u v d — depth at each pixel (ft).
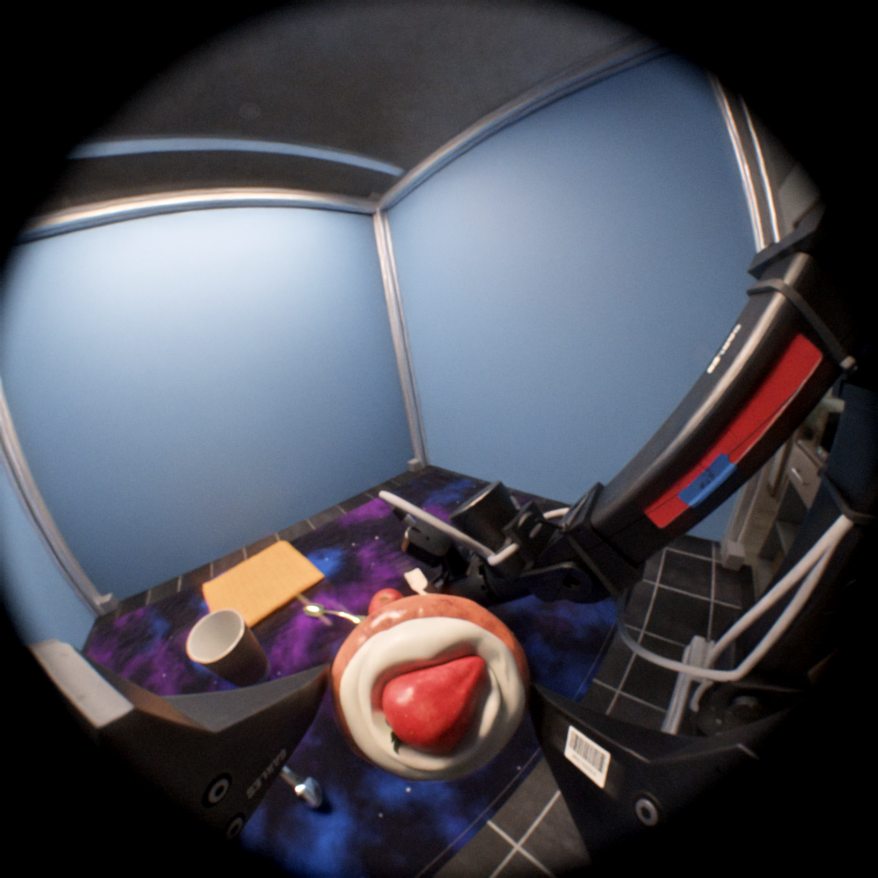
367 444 2.885
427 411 3.082
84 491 1.066
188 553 1.709
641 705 0.567
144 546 1.429
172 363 1.531
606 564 0.465
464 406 2.621
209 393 1.779
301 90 1.426
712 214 0.691
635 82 0.529
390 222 2.483
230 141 0.916
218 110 1.235
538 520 0.506
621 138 0.804
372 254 2.570
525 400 2.086
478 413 2.513
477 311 2.134
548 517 0.784
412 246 2.390
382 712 0.178
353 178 3.579
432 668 0.204
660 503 0.374
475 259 1.951
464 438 2.765
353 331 2.593
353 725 0.172
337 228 2.246
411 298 2.667
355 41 0.965
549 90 0.811
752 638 0.270
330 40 0.893
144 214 1.025
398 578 1.611
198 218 1.367
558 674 0.835
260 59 0.861
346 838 0.284
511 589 0.701
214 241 1.529
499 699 0.185
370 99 1.838
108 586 1.143
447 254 2.130
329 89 1.530
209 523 1.849
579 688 0.742
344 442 2.698
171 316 1.452
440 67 1.435
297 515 2.425
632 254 1.133
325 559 1.863
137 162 1.243
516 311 1.873
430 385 2.899
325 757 0.574
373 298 2.679
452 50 1.193
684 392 1.182
